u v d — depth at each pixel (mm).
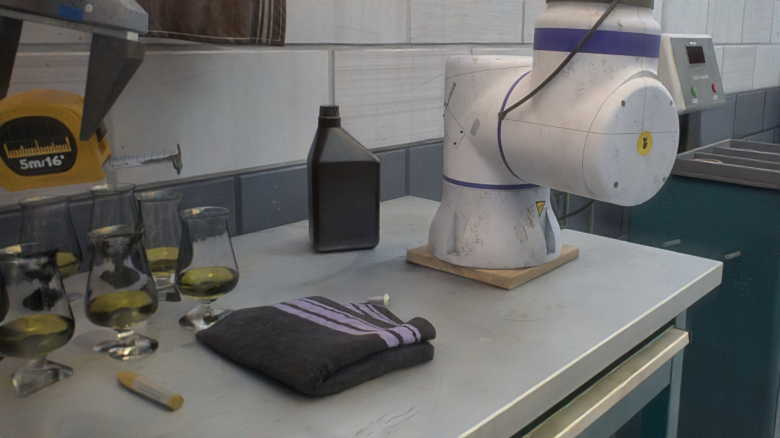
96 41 521
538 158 916
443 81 1573
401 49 1463
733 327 1904
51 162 544
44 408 659
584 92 865
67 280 978
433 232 1067
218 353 777
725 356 1927
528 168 944
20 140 533
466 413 671
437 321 877
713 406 1965
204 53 1120
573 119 866
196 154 1131
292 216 1295
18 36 555
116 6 513
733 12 2935
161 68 1069
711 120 2894
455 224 1045
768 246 1824
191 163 1126
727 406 1941
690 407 2006
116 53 517
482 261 1013
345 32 1338
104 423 637
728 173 1840
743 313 1883
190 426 636
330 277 1018
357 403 683
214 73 1138
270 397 689
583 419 856
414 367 758
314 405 677
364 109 1399
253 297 937
